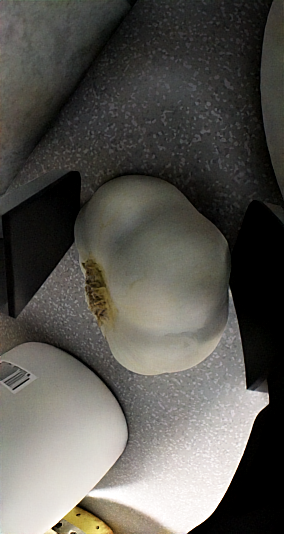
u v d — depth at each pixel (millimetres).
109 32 72
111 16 65
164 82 56
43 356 104
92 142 80
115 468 88
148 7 50
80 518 103
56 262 60
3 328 149
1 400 80
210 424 53
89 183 85
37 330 123
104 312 50
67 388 86
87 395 83
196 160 55
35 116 98
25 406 78
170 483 61
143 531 66
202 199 55
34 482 54
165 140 61
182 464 59
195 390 59
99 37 73
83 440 69
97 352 93
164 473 65
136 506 75
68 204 59
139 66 60
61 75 84
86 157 84
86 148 83
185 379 63
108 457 70
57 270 105
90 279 55
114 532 86
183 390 63
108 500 92
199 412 57
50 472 58
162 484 65
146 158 67
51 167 97
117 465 87
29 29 61
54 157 95
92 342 95
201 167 54
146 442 75
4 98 82
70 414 76
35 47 68
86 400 82
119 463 86
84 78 76
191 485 52
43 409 77
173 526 51
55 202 51
